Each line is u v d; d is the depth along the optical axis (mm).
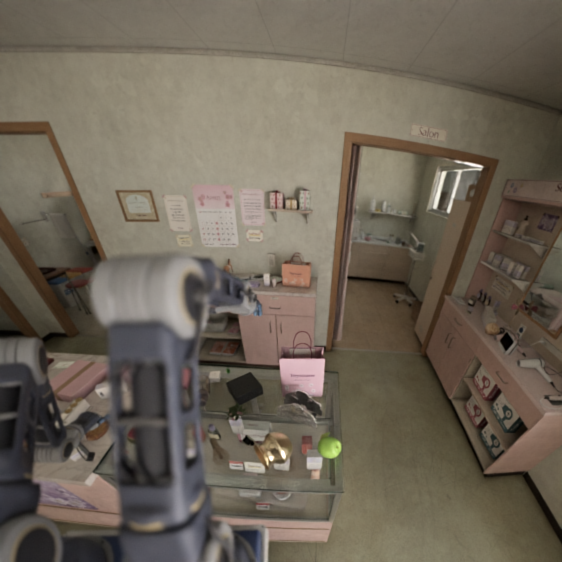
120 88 1345
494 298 2243
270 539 1238
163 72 1315
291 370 973
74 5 884
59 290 3024
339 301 2730
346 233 2228
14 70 1233
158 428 237
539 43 891
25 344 373
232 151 1631
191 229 1976
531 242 1651
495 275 2226
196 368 285
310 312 2103
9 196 2491
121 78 1314
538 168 1687
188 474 251
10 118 1380
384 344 3104
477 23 854
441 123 1535
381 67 1336
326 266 2254
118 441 225
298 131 1570
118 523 1132
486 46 985
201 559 250
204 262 317
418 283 4260
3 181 2411
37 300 2319
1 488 259
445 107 1474
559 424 1297
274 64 1326
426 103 1463
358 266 4661
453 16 841
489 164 1682
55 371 1028
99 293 205
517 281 1802
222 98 1425
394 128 1563
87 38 1126
